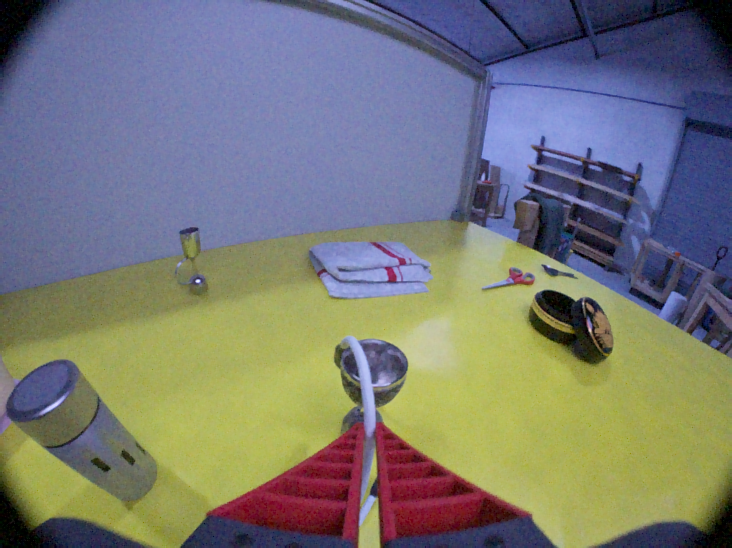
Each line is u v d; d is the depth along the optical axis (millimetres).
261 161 537
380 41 535
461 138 873
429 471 77
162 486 132
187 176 449
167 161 408
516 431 228
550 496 155
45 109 205
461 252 701
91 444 85
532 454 200
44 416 62
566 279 635
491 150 5470
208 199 501
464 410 258
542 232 1022
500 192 5590
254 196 566
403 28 508
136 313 313
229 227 560
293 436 212
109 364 218
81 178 300
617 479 152
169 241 480
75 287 325
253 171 537
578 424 225
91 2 172
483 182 3932
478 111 841
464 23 3375
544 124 4237
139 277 401
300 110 530
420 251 668
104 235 373
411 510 52
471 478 183
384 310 421
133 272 413
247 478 164
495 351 351
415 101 692
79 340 229
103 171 326
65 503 84
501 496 163
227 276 454
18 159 203
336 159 646
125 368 223
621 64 2533
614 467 165
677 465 143
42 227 273
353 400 174
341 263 449
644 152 2781
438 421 244
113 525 90
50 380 77
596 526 118
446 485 65
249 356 295
